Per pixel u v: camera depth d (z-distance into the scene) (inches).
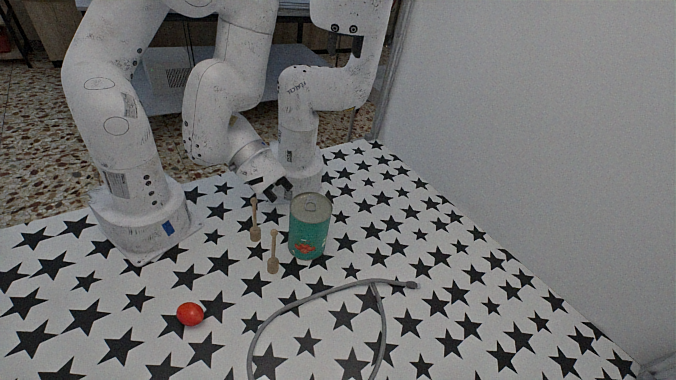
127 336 16.80
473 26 23.57
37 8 91.27
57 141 77.11
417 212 28.38
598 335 21.92
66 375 15.09
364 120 112.95
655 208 17.86
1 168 67.74
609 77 17.90
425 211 28.68
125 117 15.29
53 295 17.72
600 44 17.81
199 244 21.89
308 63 121.02
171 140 85.13
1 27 99.86
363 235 25.16
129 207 18.66
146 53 82.71
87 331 16.66
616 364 20.49
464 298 22.31
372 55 20.20
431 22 26.44
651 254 18.60
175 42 116.67
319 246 21.81
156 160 18.37
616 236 19.81
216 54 17.76
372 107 122.17
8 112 82.19
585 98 19.11
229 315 18.57
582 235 21.43
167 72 82.20
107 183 17.52
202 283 19.78
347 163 32.22
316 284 21.11
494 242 27.17
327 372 17.16
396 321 20.10
